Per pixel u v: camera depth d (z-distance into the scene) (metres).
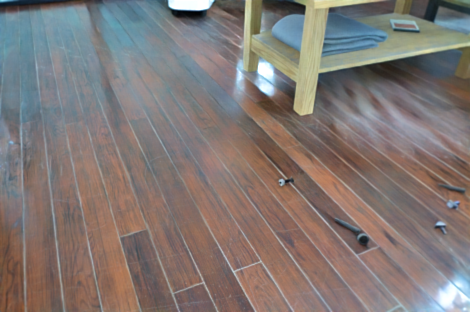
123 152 1.189
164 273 0.823
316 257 0.862
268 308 0.757
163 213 0.972
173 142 1.238
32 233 0.912
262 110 1.419
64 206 0.989
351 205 1.003
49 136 1.260
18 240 0.894
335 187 1.062
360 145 1.235
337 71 1.722
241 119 1.363
